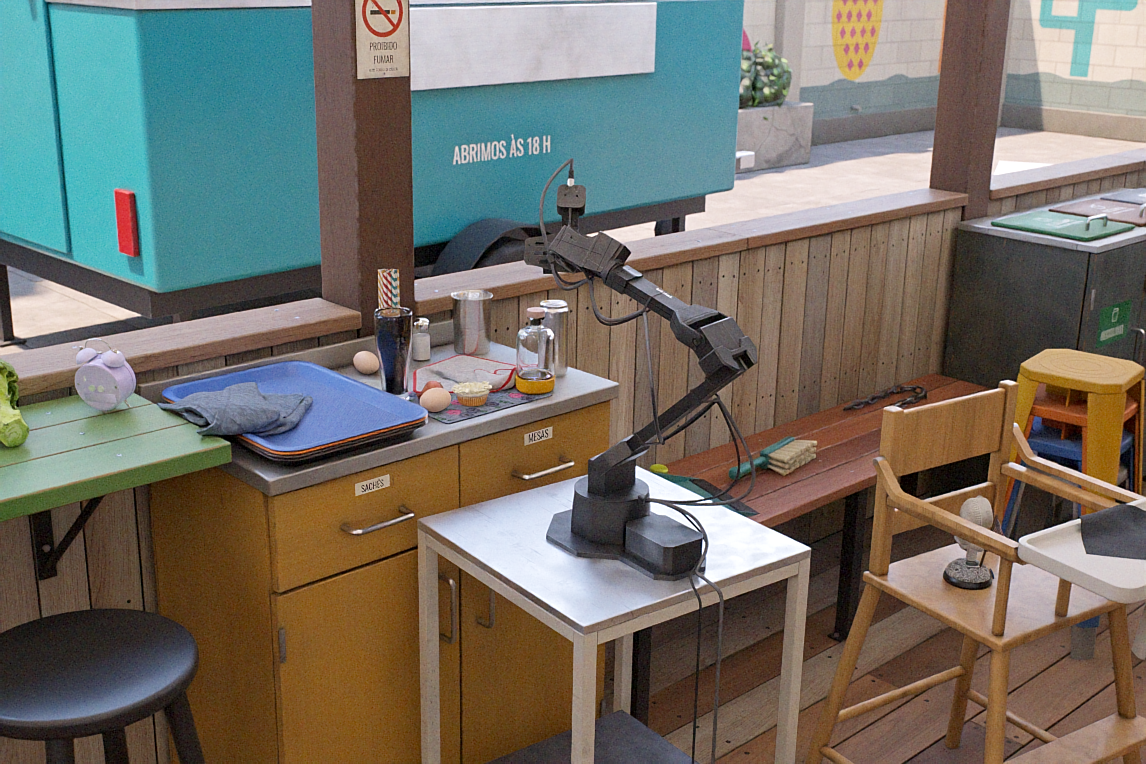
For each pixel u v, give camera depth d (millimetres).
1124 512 2436
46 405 2320
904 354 4234
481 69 5388
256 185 4793
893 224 4027
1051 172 4696
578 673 1986
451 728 2580
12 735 1775
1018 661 3470
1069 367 3447
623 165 6167
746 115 10857
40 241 5100
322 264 2827
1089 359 3520
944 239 4238
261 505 2197
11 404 2212
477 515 2324
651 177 6326
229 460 2169
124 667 1910
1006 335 4182
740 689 3314
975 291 4231
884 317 4110
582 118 5907
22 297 6797
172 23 4428
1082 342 4008
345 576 2317
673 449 3566
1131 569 2241
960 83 4189
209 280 4744
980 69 4135
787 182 10608
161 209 4547
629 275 2111
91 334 6183
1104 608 2531
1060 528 2357
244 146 4723
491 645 2602
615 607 2009
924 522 2671
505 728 2685
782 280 3721
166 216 4566
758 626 3624
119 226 4645
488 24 5363
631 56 6001
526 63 5556
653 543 2107
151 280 4620
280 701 2287
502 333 3055
